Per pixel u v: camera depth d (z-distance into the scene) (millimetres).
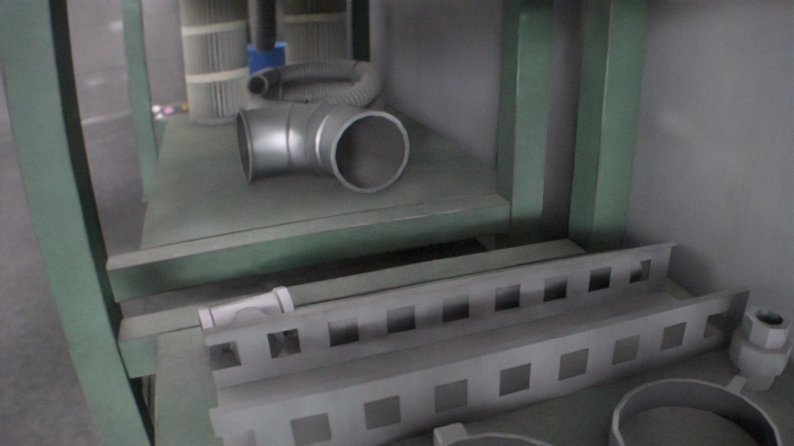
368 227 699
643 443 387
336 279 574
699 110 553
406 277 581
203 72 1114
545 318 520
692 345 467
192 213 725
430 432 390
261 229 678
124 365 481
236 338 410
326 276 975
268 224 692
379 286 564
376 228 704
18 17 321
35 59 341
